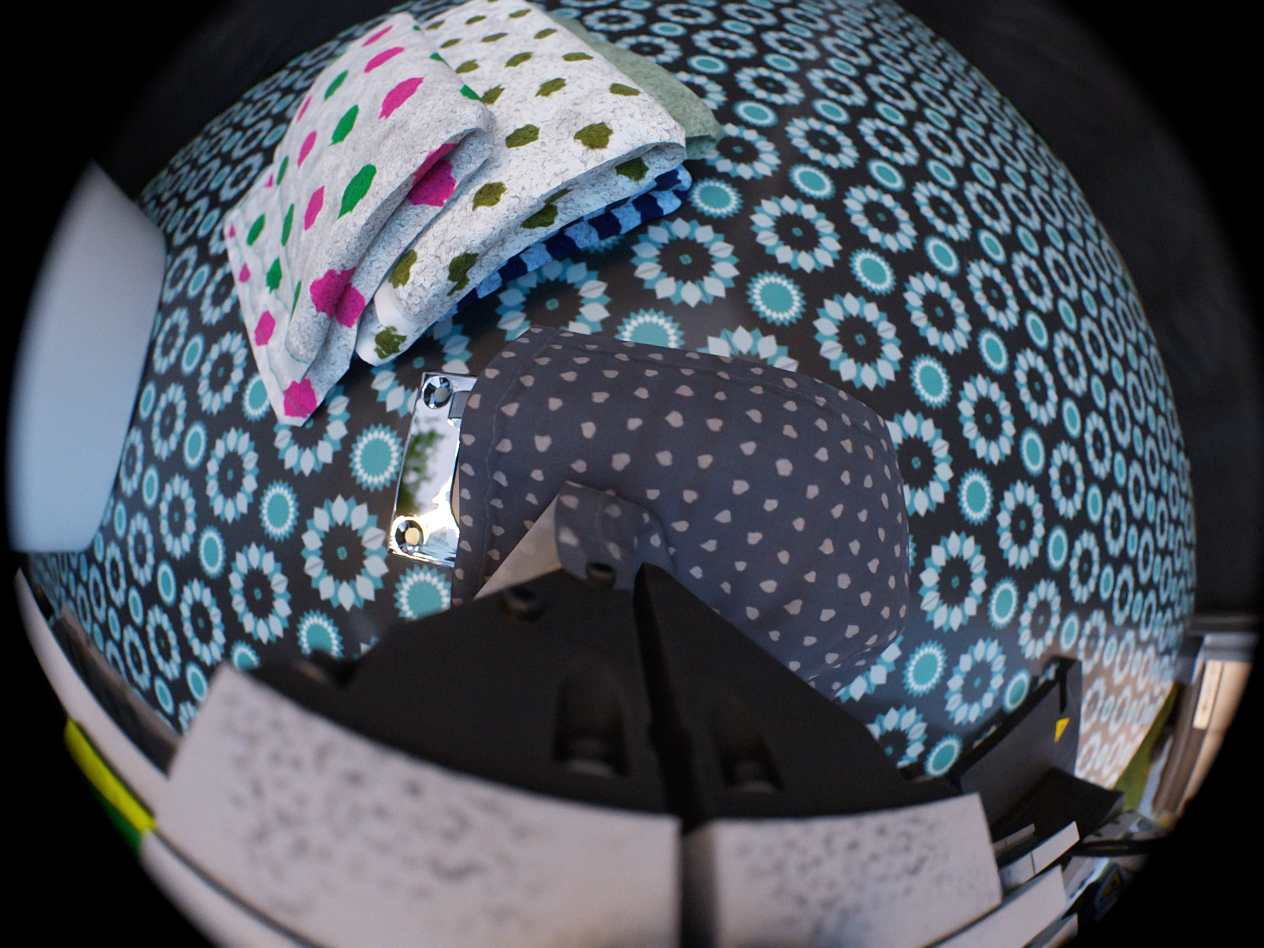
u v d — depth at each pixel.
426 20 0.183
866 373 0.162
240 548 0.136
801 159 0.175
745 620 0.119
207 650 0.128
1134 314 0.197
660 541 0.110
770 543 0.111
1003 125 0.209
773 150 0.174
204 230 0.152
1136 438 0.178
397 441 0.147
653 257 0.162
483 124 0.092
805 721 0.054
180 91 0.098
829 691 0.139
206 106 0.147
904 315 0.167
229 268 0.150
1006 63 0.190
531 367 0.112
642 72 0.132
